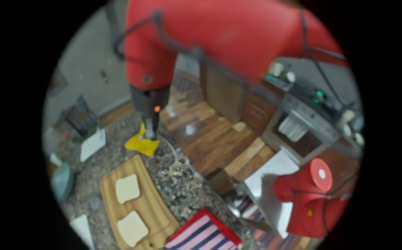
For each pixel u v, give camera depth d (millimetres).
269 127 1280
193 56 65
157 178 368
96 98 1856
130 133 517
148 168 393
